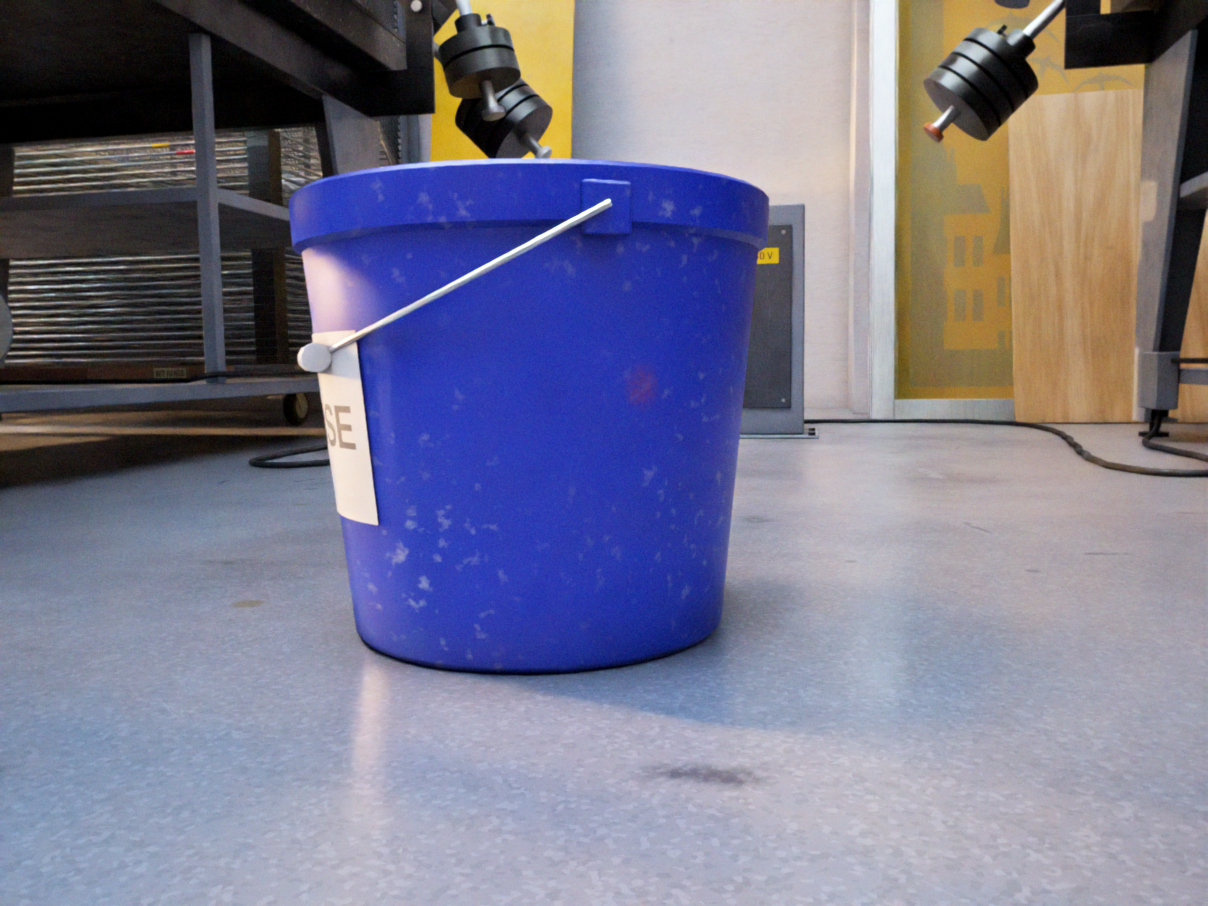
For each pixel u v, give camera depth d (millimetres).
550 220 456
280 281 2564
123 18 1809
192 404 3616
